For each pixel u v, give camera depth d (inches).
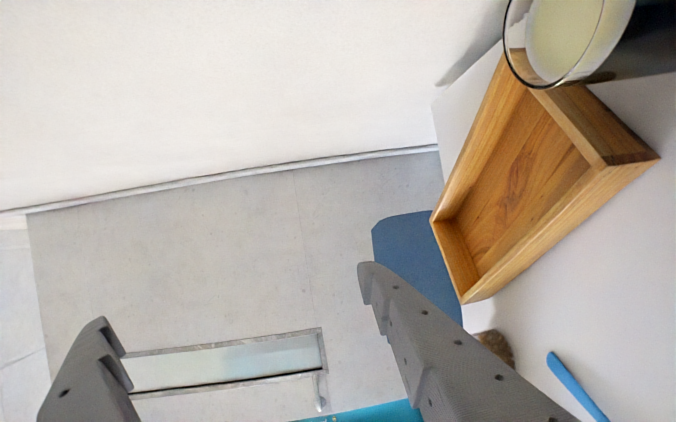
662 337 8.30
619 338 9.57
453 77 20.34
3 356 54.36
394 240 34.80
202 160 32.89
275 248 45.10
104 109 16.26
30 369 58.94
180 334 43.44
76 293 42.03
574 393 11.32
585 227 10.46
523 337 14.88
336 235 45.96
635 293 8.88
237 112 21.24
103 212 42.75
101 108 16.05
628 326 9.22
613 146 7.78
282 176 45.43
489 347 16.53
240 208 44.76
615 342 9.73
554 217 9.56
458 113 18.32
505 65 10.73
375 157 45.62
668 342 8.17
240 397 44.01
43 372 61.62
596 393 10.70
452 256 18.77
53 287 41.70
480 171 16.23
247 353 45.11
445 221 20.13
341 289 45.84
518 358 15.43
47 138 18.37
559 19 6.25
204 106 19.08
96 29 10.05
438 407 2.07
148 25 10.47
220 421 43.60
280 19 11.80
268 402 44.38
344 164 46.32
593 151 7.72
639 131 8.11
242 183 44.87
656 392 8.68
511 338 15.94
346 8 11.71
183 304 43.62
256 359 45.21
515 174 13.49
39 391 60.08
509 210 14.34
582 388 11.03
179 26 10.93
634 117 8.18
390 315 2.89
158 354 42.87
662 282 8.10
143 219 43.35
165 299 43.37
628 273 9.02
